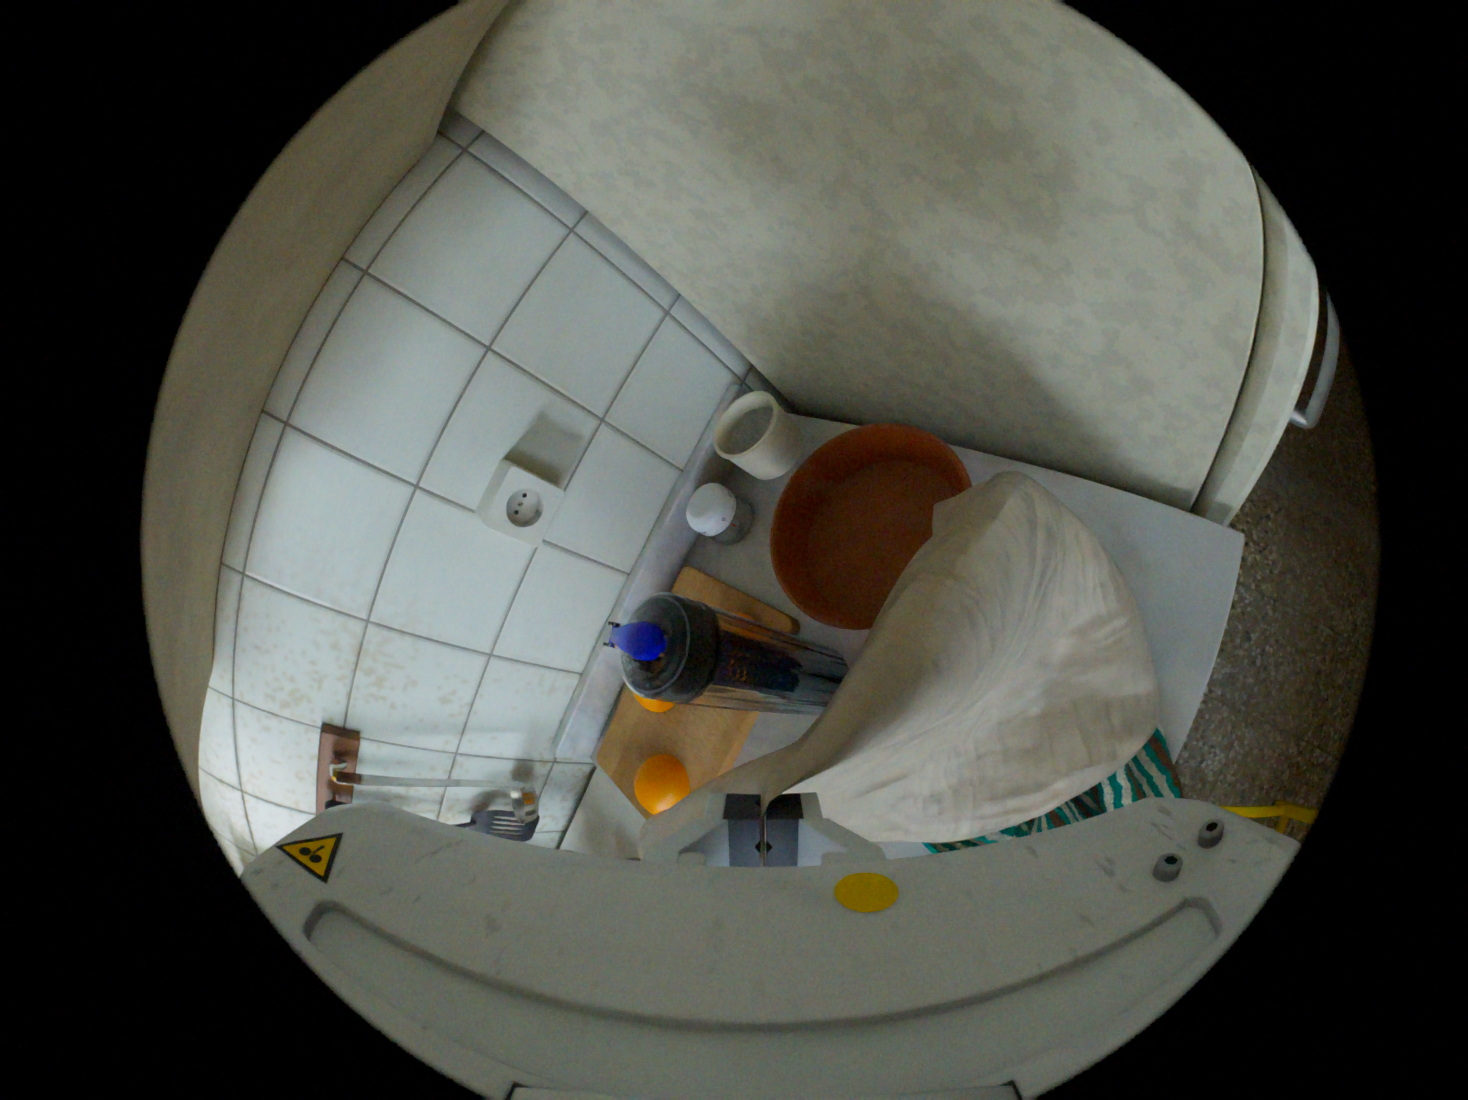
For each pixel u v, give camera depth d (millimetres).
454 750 456
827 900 61
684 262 381
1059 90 94
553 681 538
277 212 75
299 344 236
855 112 163
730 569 555
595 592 547
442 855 60
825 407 571
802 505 488
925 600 160
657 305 480
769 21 118
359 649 352
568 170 287
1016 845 69
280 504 263
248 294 98
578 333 430
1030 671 250
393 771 398
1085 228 159
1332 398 529
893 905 58
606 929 52
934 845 294
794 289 354
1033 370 294
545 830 590
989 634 165
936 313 297
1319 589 550
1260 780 534
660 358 508
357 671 353
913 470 451
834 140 188
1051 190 151
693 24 127
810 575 479
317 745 321
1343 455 500
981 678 176
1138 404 250
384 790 391
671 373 525
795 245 297
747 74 158
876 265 279
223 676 223
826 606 443
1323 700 445
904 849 331
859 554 455
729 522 531
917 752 252
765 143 208
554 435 450
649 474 551
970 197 185
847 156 196
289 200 79
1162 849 51
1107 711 227
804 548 490
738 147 219
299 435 263
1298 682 541
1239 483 231
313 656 313
